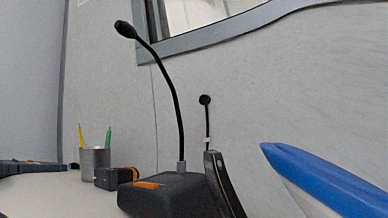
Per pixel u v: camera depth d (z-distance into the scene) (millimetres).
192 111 444
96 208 299
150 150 480
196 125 425
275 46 355
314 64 303
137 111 547
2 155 631
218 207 195
